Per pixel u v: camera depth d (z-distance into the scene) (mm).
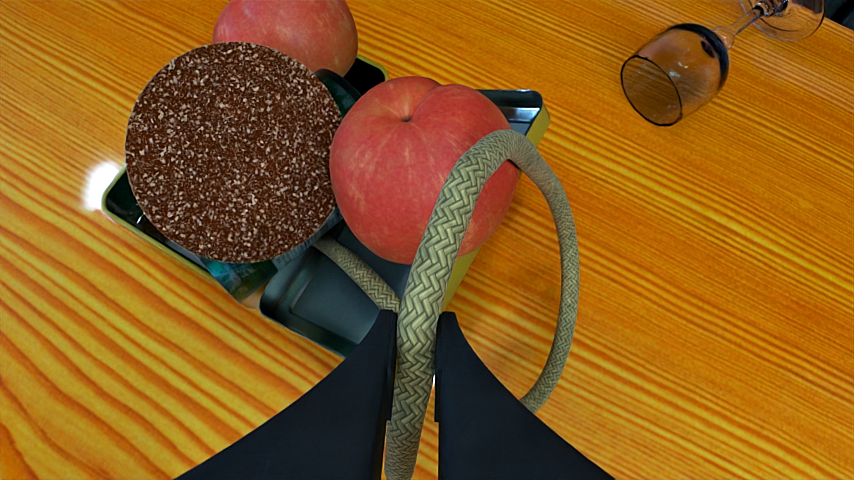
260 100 261
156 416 347
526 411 121
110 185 345
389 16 451
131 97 424
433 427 348
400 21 449
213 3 455
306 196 275
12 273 376
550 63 438
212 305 371
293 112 268
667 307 375
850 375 360
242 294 284
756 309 375
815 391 356
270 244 270
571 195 401
